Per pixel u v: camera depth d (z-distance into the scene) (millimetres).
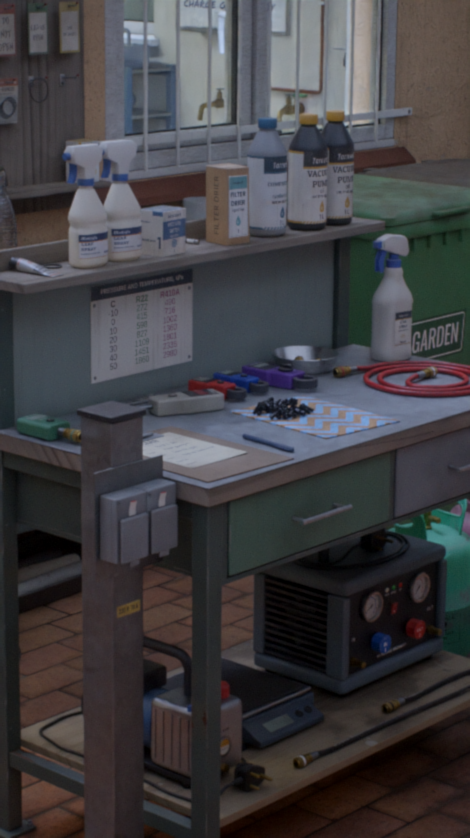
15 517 3923
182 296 4195
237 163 6298
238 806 3748
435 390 4162
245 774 3793
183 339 4220
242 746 3993
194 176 6145
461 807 4212
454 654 4526
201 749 3630
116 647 3540
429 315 5890
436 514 4918
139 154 5963
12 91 5477
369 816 4165
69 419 3933
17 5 5478
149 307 4125
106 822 3631
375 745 4033
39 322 3901
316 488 3731
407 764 4421
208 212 4182
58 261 3948
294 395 4145
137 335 4113
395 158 6841
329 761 3950
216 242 4180
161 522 3488
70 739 4043
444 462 4034
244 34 6247
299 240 4288
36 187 5580
